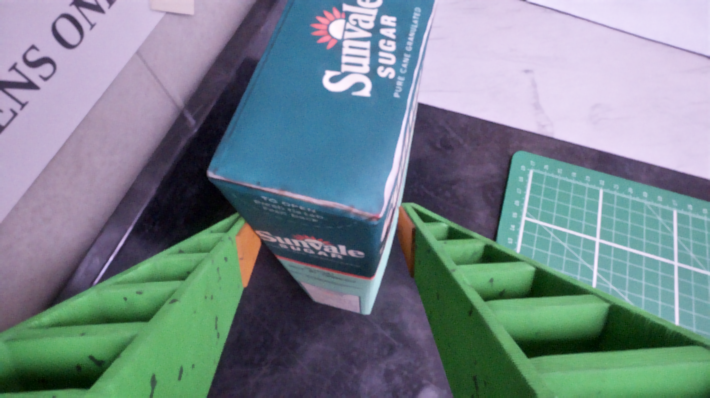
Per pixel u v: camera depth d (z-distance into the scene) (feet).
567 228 0.816
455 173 0.889
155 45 0.604
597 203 0.841
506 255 0.242
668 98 0.973
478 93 0.985
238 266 0.302
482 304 0.179
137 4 0.543
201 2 0.676
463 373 0.197
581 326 0.182
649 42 1.058
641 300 0.749
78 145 0.525
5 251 0.471
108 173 0.590
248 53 0.767
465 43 1.063
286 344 0.730
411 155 0.911
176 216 0.697
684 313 0.738
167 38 0.624
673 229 0.813
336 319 0.749
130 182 0.641
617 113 0.953
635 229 0.813
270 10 0.808
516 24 1.094
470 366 0.185
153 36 0.594
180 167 0.664
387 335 0.735
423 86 0.997
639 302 0.747
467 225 0.832
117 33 0.525
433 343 0.728
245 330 0.741
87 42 0.485
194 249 0.285
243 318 0.751
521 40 1.066
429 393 0.691
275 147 0.250
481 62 1.032
